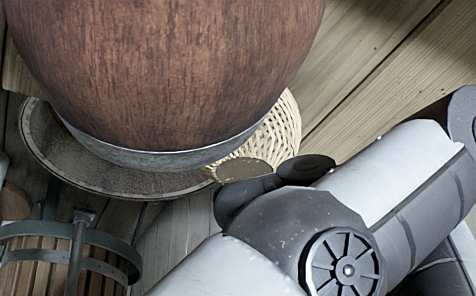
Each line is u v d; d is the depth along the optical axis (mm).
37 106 634
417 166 99
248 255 81
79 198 1180
